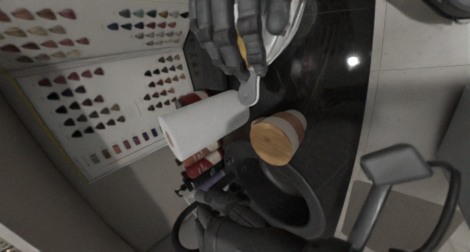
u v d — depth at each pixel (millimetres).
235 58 96
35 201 248
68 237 281
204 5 85
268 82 316
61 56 298
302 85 258
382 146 802
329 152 266
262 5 230
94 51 346
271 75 302
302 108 277
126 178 508
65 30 255
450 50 471
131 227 535
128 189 517
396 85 654
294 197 604
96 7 249
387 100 707
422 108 603
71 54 311
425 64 544
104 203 461
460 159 427
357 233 62
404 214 810
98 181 444
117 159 456
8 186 209
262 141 250
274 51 270
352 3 157
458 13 348
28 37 225
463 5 320
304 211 491
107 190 466
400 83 638
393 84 662
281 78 287
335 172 270
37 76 294
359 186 1000
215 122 328
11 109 287
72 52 308
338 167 261
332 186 287
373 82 729
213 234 99
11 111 285
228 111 354
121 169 493
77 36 281
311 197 340
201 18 90
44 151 343
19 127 291
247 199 612
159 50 489
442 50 488
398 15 550
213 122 324
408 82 612
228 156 608
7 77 277
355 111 205
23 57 249
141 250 572
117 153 452
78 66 347
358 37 167
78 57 333
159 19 364
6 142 242
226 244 90
